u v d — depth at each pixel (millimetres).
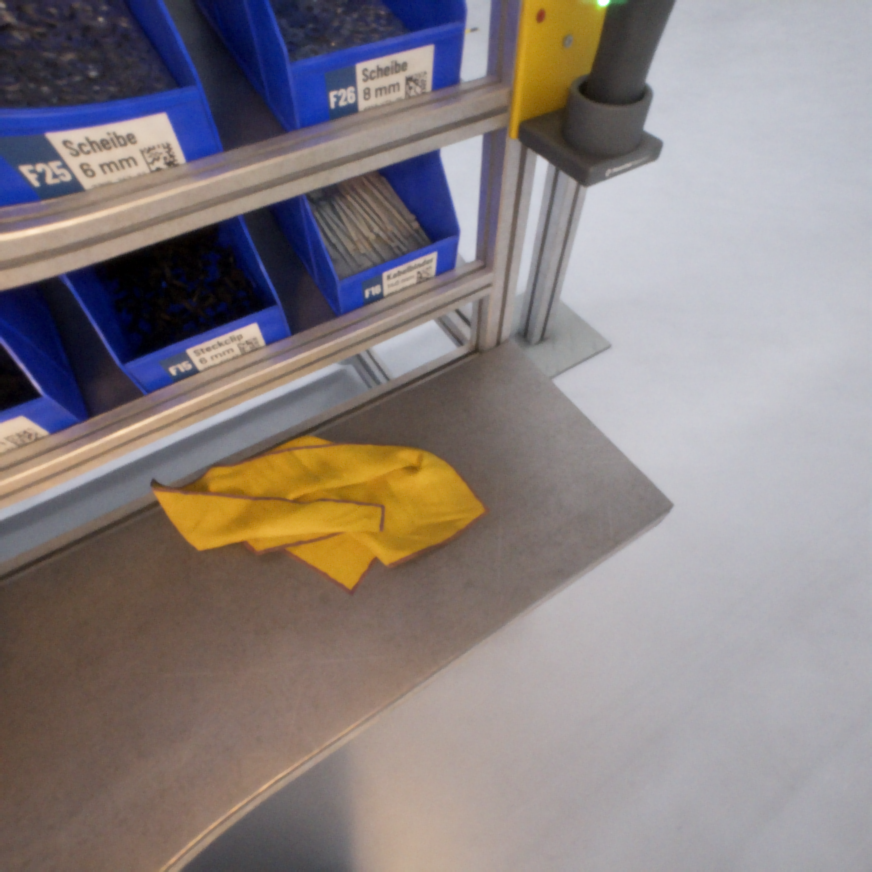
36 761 405
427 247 507
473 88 401
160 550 498
